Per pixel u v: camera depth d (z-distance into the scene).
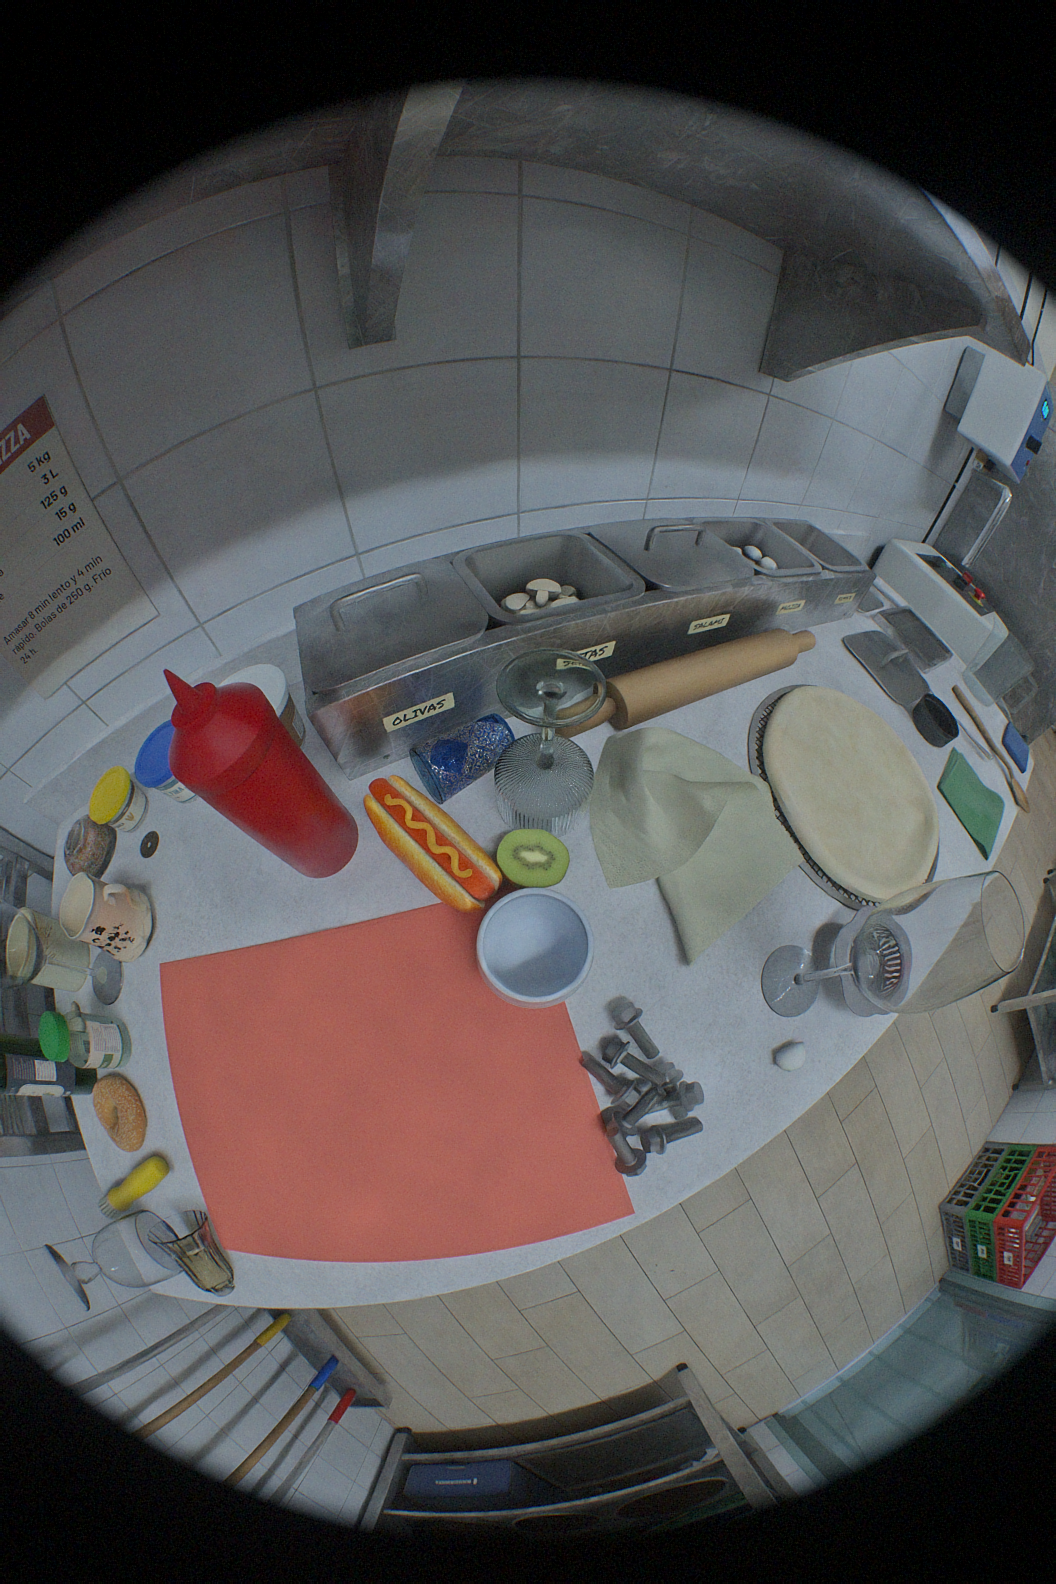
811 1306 0.493
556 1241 0.219
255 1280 0.163
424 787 0.403
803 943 0.333
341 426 0.254
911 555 0.631
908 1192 0.661
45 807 0.337
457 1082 0.282
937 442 0.399
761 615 0.467
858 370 0.265
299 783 0.264
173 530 0.246
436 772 0.349
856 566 0.477
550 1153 0.256
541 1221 0.226
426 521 0.391
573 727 0.394
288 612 0.404
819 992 0.310
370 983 0.316
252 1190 0.216
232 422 0.195
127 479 0.173
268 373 0.172
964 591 0.598
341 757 0.369
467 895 0.308
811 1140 0.857
